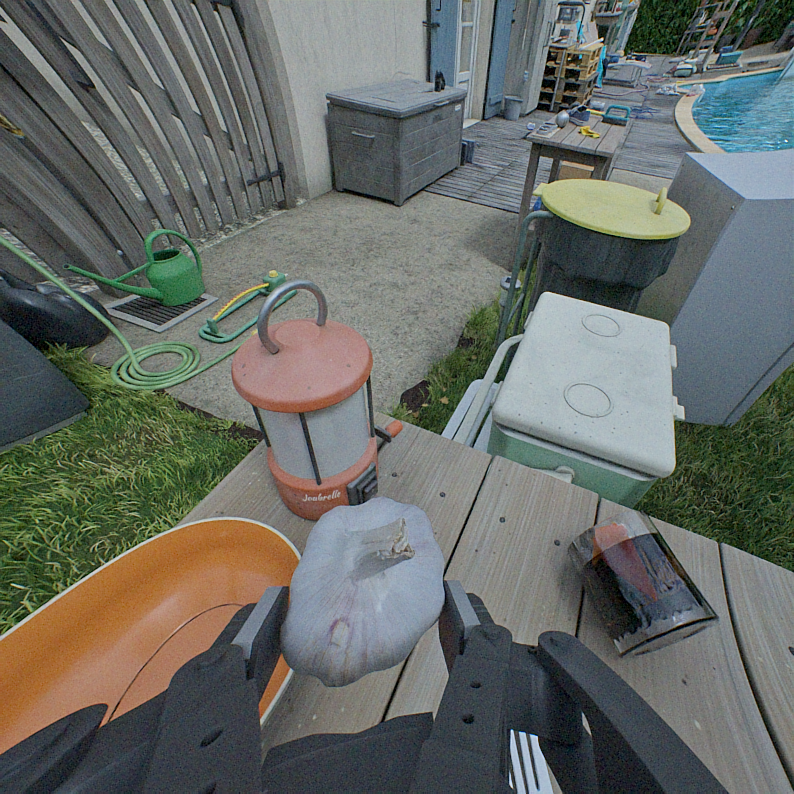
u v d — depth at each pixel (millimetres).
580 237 995
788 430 1659
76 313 1597
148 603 329
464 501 442
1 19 1637
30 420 1312
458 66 4849
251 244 2412
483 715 78
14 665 292
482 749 72
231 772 71
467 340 1918
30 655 295
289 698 311
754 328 1323
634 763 83
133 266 2023
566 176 3824
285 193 2744
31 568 1095
